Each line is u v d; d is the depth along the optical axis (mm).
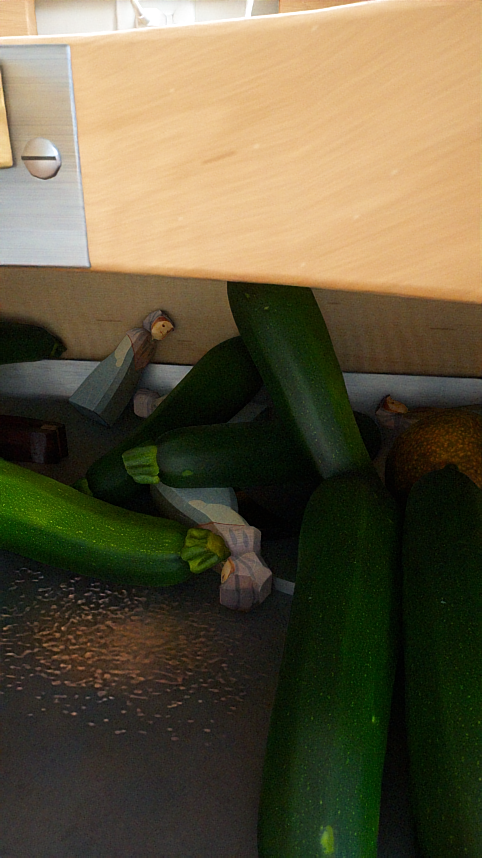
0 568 297
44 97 107
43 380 534
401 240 92
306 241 101
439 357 505
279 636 253
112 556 268
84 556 272
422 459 295
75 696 222
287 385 309
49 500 283
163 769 194
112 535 271
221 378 394
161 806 182
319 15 88
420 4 80
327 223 98
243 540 281
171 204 108
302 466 336
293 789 152
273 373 314
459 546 208
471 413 311
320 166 95
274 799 154
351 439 304
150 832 175
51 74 106
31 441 405
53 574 293
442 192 87
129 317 524
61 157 111
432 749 157
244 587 255
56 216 116
